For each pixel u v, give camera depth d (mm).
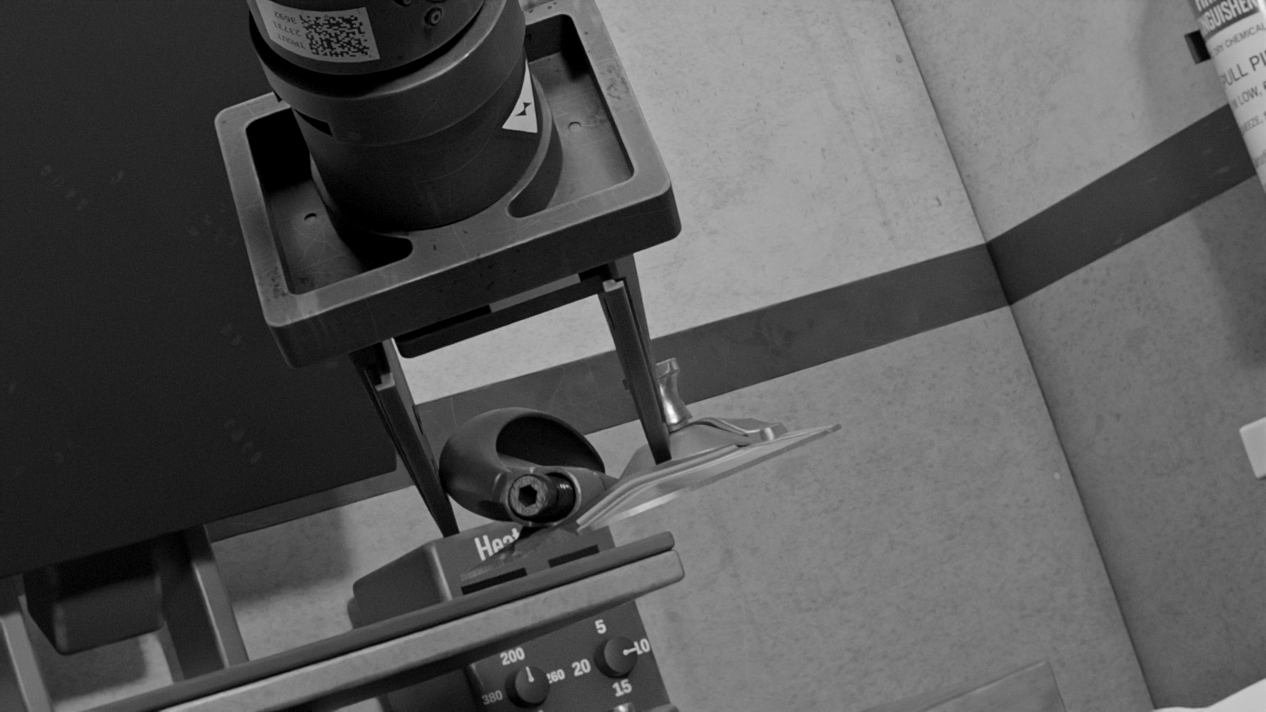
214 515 1519
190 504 1508
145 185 1425
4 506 1441
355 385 1543
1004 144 2076
